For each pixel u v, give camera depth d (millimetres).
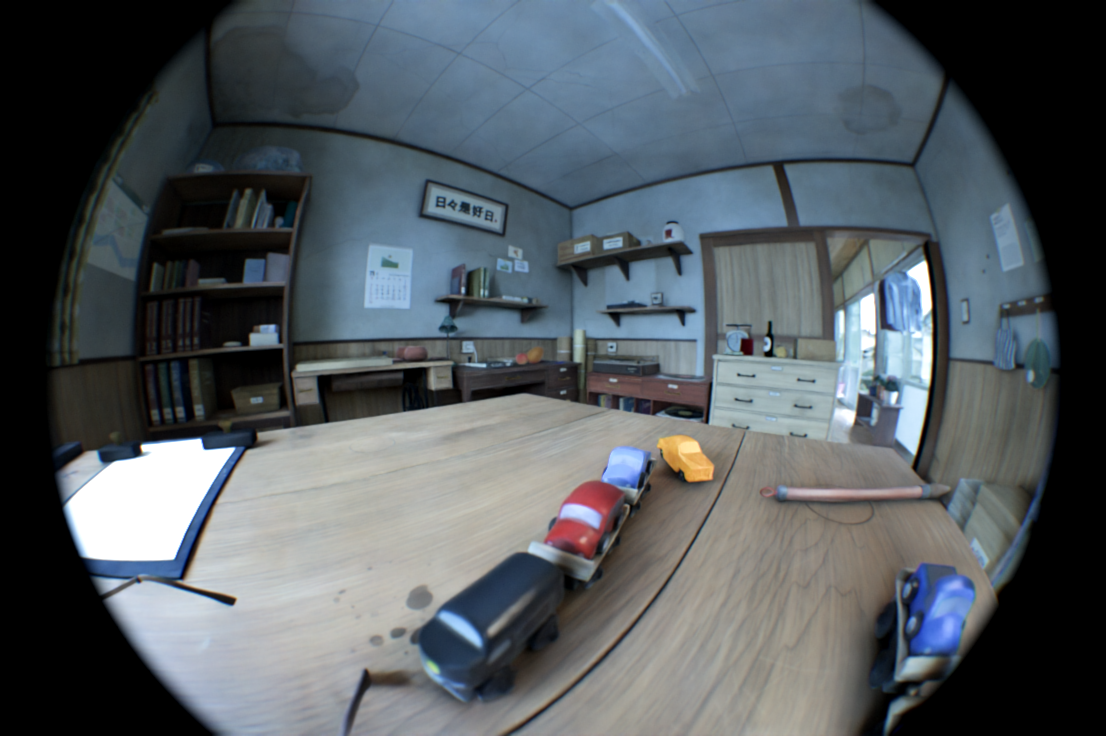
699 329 1961
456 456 294
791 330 1459
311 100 625
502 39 602
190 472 119
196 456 150
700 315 1942
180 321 489
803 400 1125
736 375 1393
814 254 1250
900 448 1151
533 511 194
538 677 63
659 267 2121
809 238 1241
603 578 123
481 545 151
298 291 1108
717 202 1681
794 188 1232
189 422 537
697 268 1904
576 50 690
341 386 1112
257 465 191
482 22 475
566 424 429
